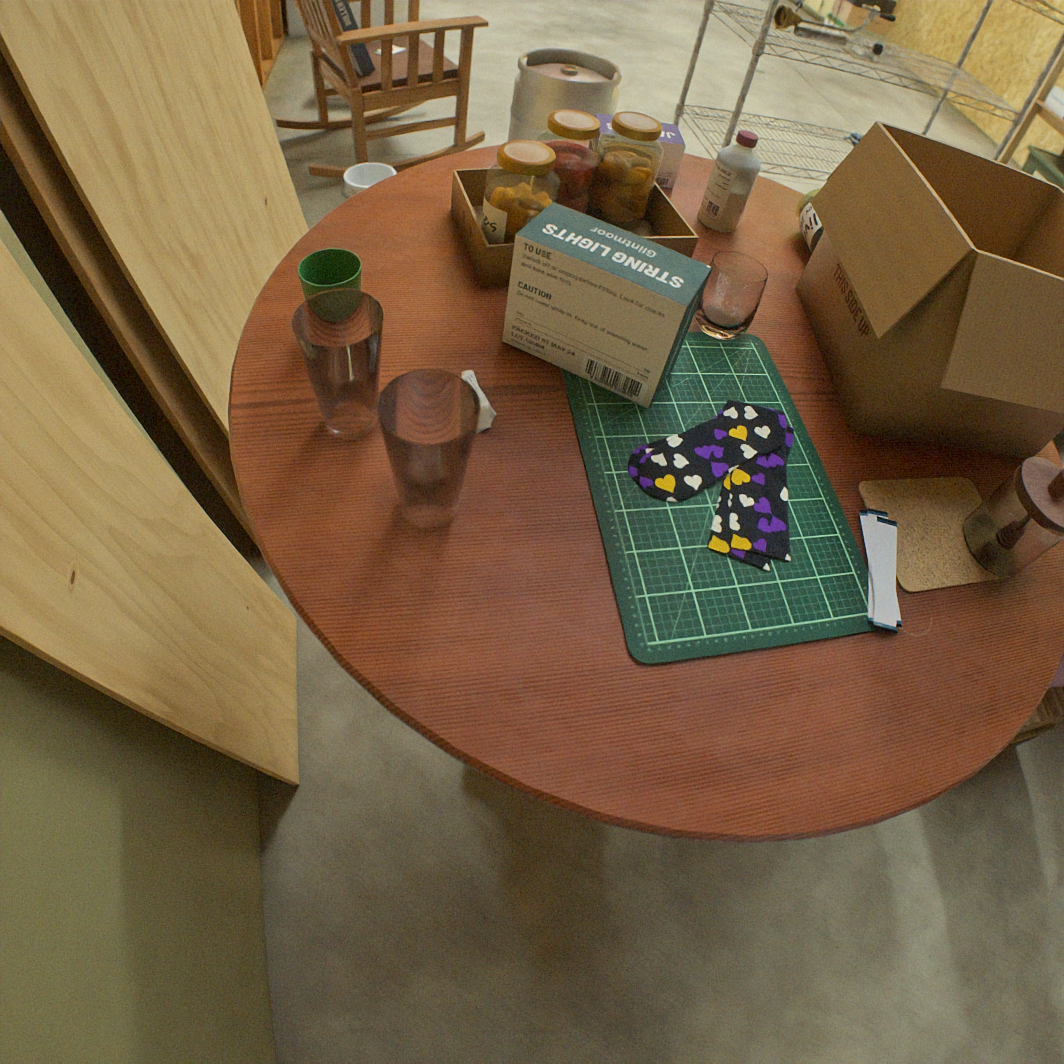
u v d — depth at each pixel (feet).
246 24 8.784
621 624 2.085
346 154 8.790
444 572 2.103
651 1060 3.667
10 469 1.991
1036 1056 3.684
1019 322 1.976
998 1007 3.922
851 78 14.551
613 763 1.847
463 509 2.235
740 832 1.775
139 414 5.659
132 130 2.975
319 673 4.849
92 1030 1.914
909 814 4.770
